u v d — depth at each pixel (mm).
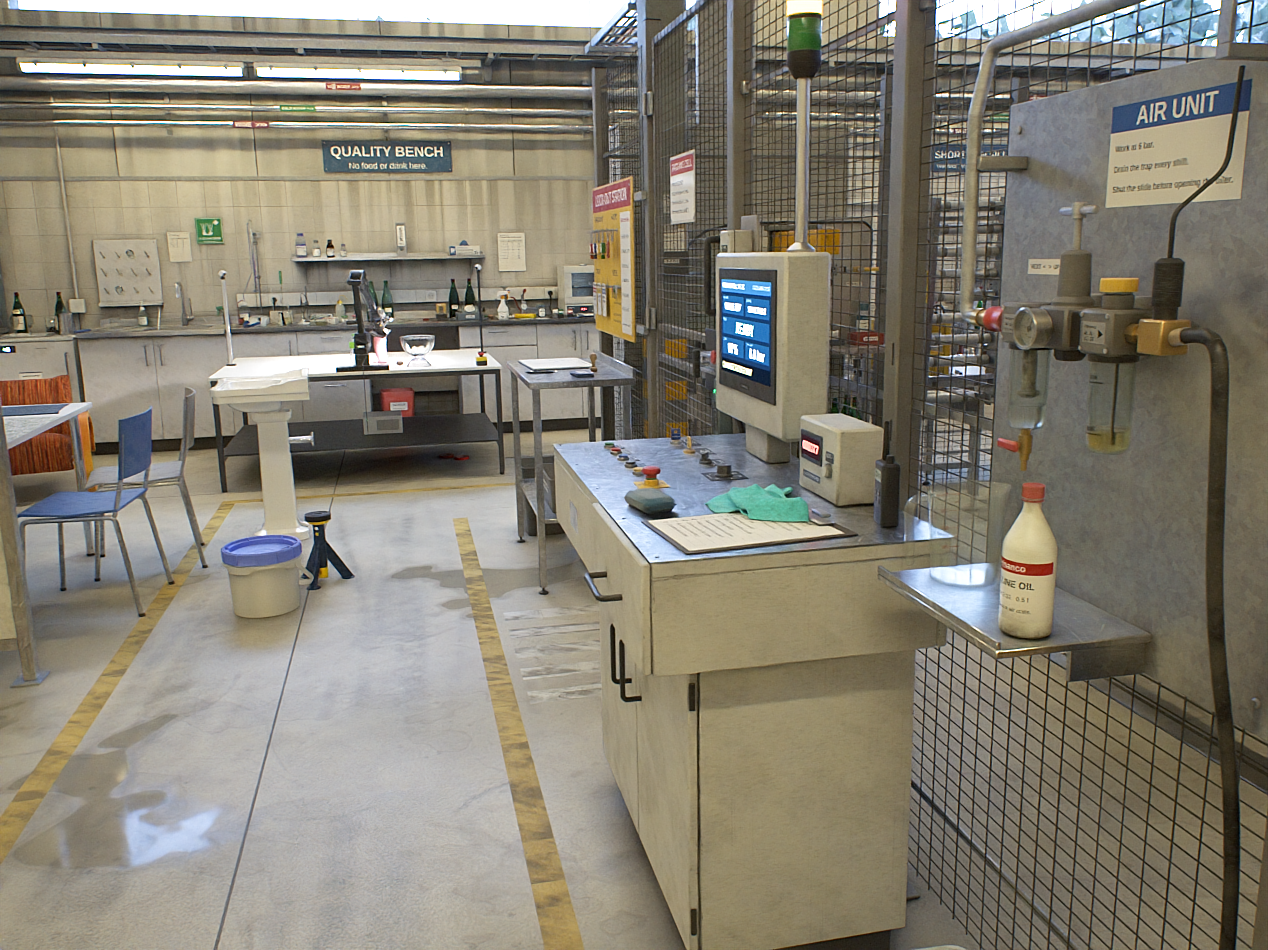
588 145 8717
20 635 3561
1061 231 1531
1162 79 1313
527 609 4251
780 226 2750
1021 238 1630
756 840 1965
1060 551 1582
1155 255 1344
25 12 7631
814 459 2108
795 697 1923
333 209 8369
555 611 4222
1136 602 1422
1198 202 1267
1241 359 1217
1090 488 1503
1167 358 1335
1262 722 1221
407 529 5523
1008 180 1654
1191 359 1295
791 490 2139
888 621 1810
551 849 2538
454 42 8323
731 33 2962
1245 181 1195
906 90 1993
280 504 5330
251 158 8161
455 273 8680
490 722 3232
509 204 8668
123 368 7644
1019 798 2736
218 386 5083
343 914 2301
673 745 2008
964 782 2822
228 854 2540
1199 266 1272
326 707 3359
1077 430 1524
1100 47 9570
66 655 3839
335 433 7172
